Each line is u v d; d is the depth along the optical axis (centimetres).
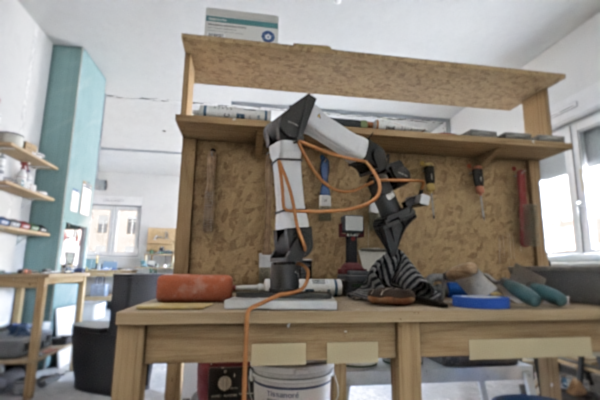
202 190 128.4
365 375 138.8
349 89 150.8
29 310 328.3
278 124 85.8
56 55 368.7
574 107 336.2
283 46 123.7
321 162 132.2
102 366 263.8
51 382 287.8
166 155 733.8
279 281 81.7
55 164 351.9
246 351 65.9
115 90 466.6
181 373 116.8
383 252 132.7
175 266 121.4
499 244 143.5
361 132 123.2
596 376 306.0
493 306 79.5
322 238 132.5
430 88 149.3
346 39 358.2
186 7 316.6
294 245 82.5
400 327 75.5
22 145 295.9
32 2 312.9
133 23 338.2
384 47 370.4
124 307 263.8
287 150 86.4
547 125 145.9
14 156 306.9
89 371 267.6
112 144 672.1
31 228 310.9
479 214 144.2
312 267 130.2
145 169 840.7
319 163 137.0
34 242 337.9
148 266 807.5
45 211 343.7
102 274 781.1
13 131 312.8
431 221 140.4
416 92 152.8
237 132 123.2
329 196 130.0
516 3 308.1
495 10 316.6
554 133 368.6
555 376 136.7
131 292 266.9
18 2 312.5
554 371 137.0
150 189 878.0
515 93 152.9
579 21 329.6
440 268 137.9
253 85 148.4
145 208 869.0
